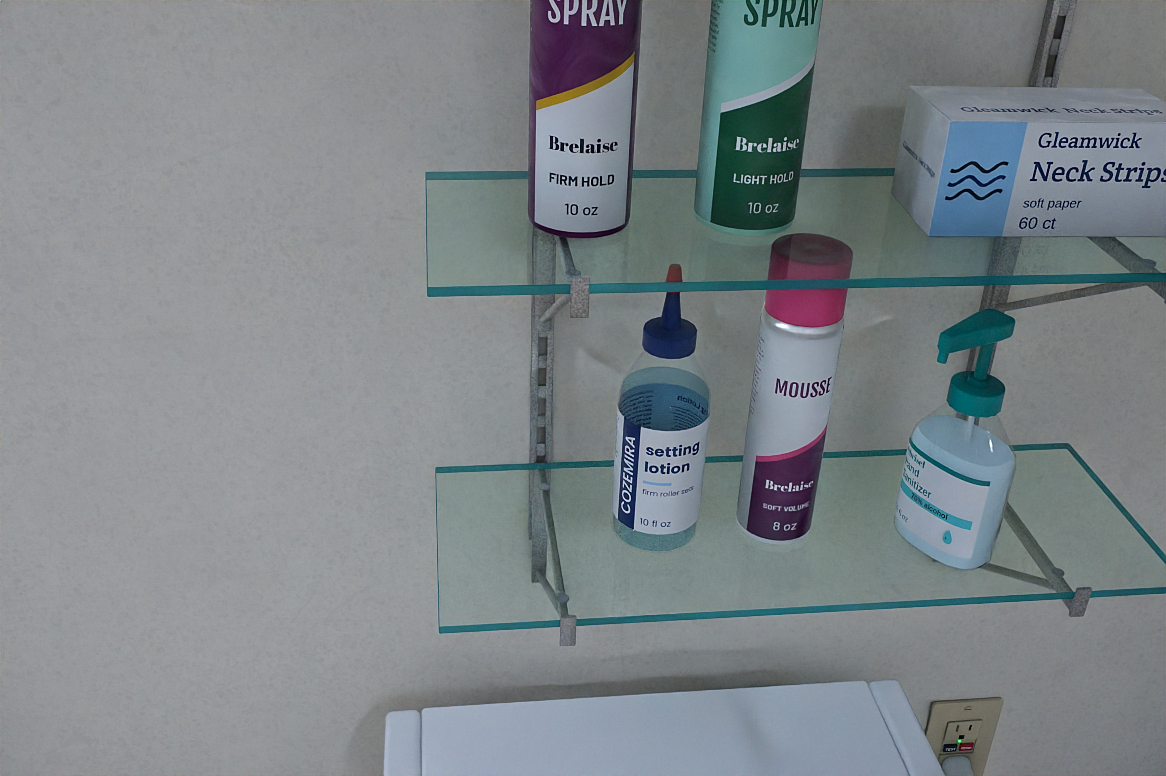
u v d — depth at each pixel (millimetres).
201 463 876
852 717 932
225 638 960
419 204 798
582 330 860
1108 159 681
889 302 880
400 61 749
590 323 858
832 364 745
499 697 1029
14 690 960
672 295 725
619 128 649
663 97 782
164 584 926
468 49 751
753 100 646
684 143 799
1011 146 672
